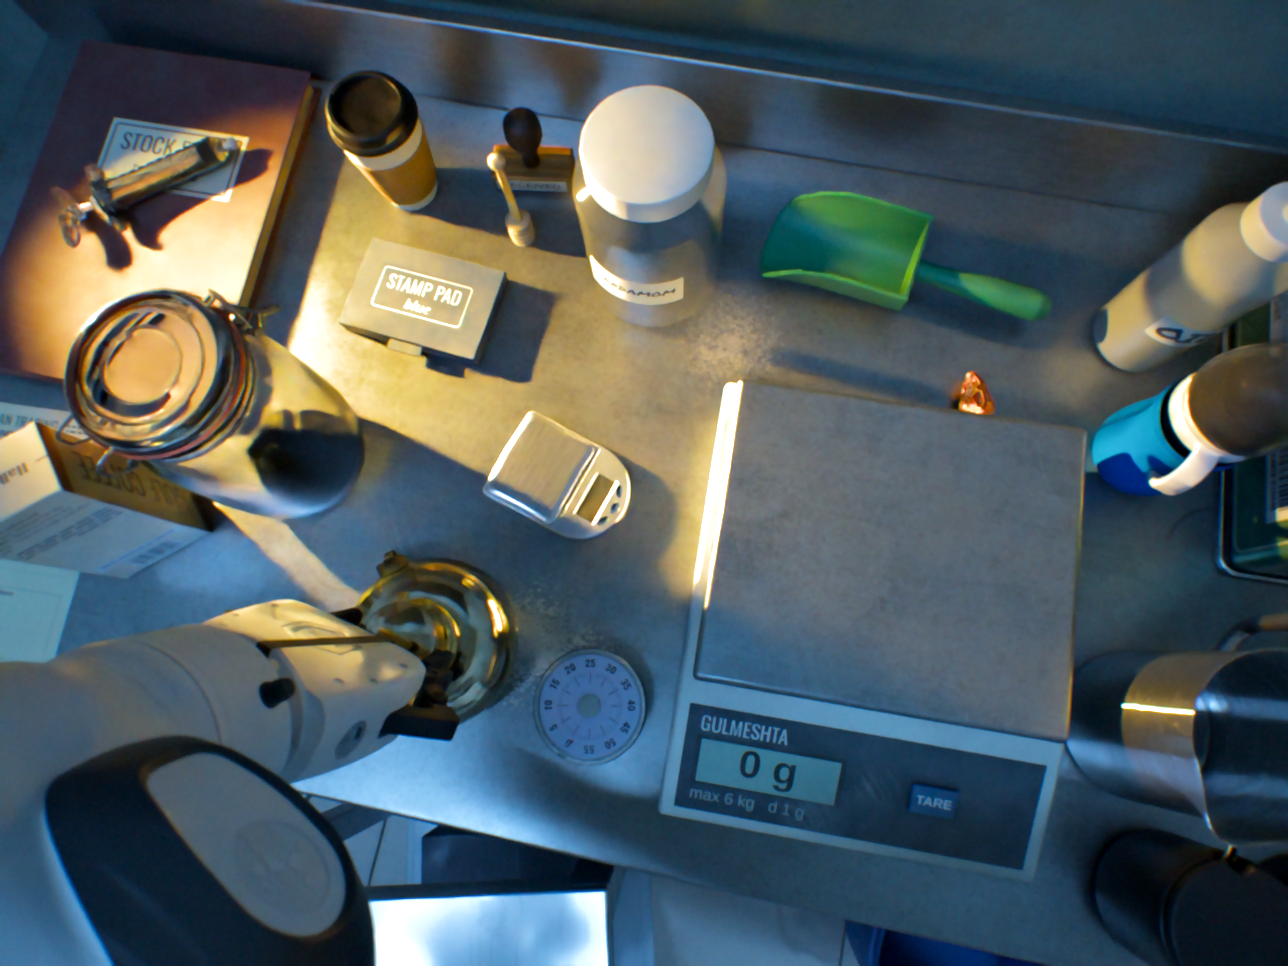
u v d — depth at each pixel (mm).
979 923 560
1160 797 495
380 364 662
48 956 203
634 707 575
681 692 540
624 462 637
